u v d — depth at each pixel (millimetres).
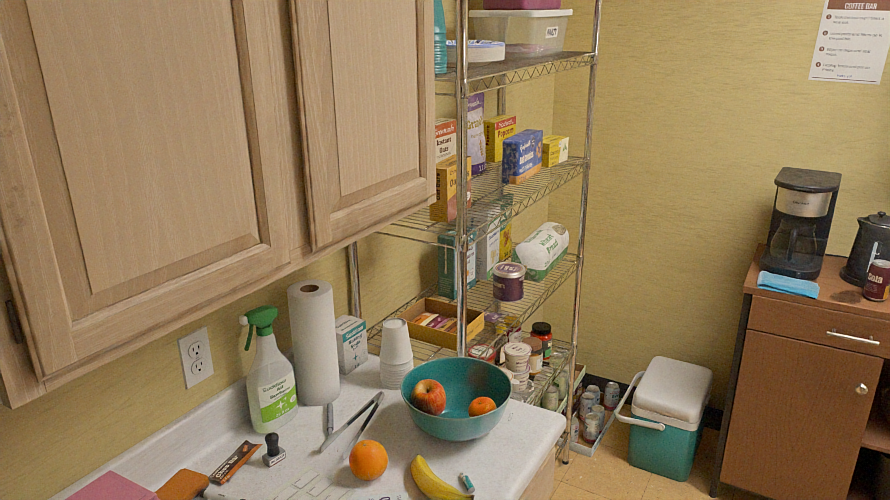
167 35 764
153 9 742
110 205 739
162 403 1248
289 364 1403
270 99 922
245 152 910
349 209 1133
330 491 1227
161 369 1232
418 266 2011
